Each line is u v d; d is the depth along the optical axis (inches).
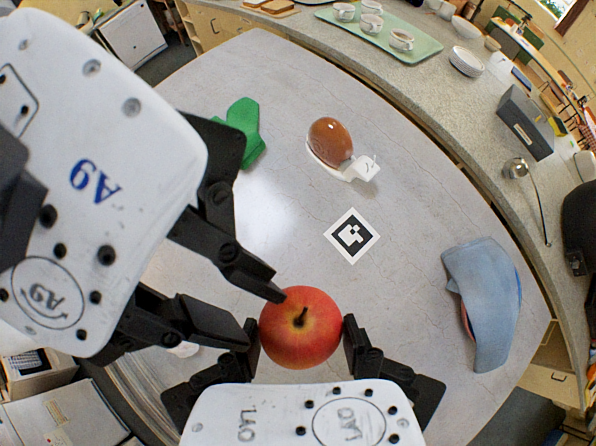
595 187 10.46
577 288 15.06
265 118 19.46
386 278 16.46
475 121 19.55
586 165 17.10
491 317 12.44
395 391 3.04
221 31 35.00
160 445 37.19
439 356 14.98
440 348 15.14
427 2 26.42
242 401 2.95
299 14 23.70
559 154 19.94
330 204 17.66
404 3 26.99
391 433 2.16
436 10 27.62
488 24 81.45
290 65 21.29
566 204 15.90
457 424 13.10
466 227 17.42
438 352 15.07
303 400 3.02
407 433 2.11
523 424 35.81
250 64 21.40
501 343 11.35
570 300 14.77
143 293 3.26
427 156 18.87
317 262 16.69
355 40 21.99
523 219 17.05
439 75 21.06
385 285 16.35
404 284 16.36
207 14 31.70
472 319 12.93
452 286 14.87
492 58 24.19
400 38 19.15
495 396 13.51
